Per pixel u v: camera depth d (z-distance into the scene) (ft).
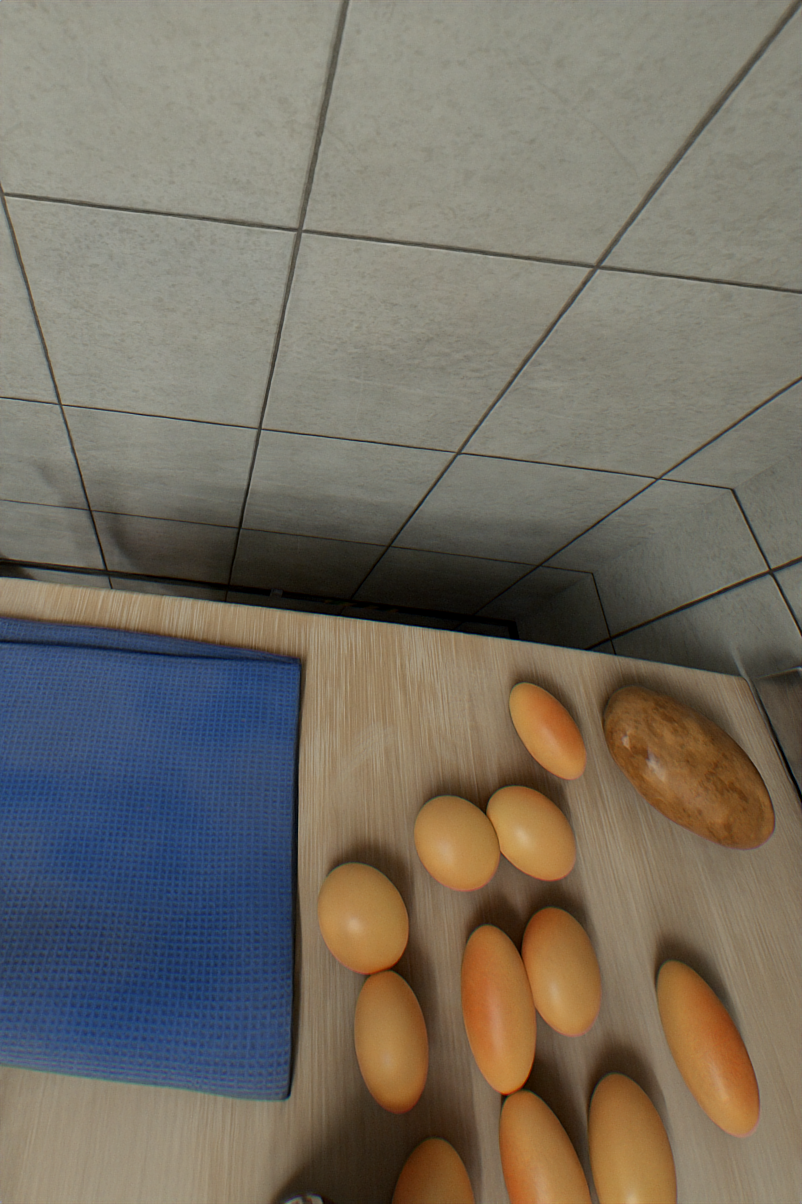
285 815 1.546
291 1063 1.319
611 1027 1.418
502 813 1.530
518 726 1.665
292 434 2.082
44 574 3.551
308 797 1.590
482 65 1.061
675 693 1.818
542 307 1.504
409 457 2.131
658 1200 1.204
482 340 1.619
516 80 1.076
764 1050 1.426
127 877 1.456
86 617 1.802
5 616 1.789
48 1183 1.238
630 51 1.021
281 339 1.691
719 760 1.562
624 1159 1.235
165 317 1.664
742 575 2.012
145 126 1.215
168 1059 1.295
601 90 1.076
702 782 1.536
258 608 1.856
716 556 2.116
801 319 1.454
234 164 1.264
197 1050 1.300
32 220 1.435
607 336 1.563
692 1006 1.370
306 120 1.173
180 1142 1.276
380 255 1.420
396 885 1.510
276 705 1.668
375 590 3.244
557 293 1.463
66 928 1.390
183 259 1.488
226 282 1.536
